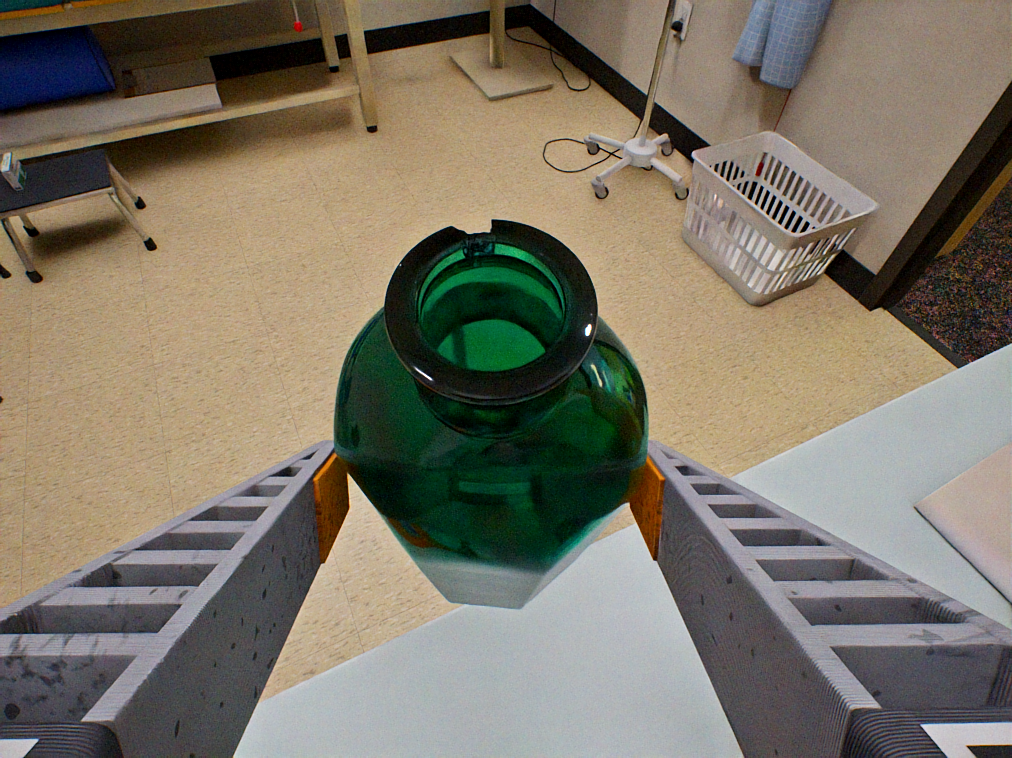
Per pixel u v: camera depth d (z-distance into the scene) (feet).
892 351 5.422
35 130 6.237
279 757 0.872
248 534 0.274
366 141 7.508
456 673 0.948
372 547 4.146
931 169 4.813
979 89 4.320
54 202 5.384
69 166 5.705
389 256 6.113
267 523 0.285
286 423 4.786
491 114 8.006
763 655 0.226
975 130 4.432
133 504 4.313
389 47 9.171
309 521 0.341
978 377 1.363
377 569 4.049
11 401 4.865
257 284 5.807
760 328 5.572
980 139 4.388
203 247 6.141
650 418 4.892
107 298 5.641
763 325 5.598
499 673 0.949
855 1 4.916
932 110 4.657
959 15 4.279
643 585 1.044
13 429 4.696
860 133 5.262
